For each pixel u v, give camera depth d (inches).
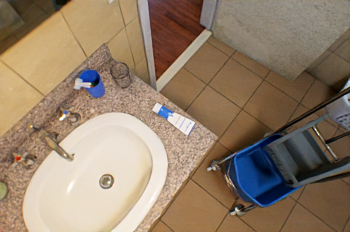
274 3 56.87
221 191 63.31
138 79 36.97
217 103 71.99
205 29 81.12
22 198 30.59
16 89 27.35
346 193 64.20
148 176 35.97
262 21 63.11
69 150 32.58
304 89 74.61
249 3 60.99
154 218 30.28
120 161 37.63
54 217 32.04
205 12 75.86
